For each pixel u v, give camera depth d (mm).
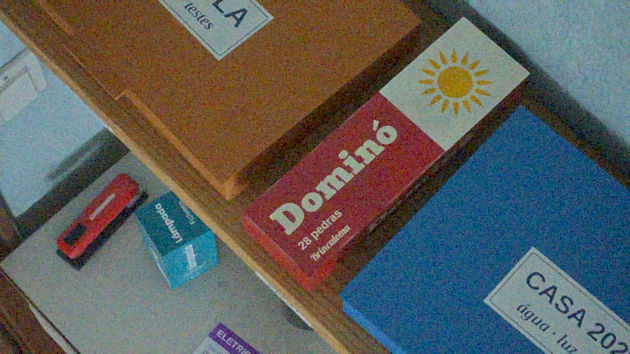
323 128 928
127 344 1469
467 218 859
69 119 1458
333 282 884
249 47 907
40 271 1502
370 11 919
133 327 1477
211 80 897
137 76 898
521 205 863
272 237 850
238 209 904
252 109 889
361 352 865
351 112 933
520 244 853
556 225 858
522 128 885
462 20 913
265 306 1488
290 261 848
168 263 1413
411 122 883
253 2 921
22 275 1500
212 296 1492
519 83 895
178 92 893
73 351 1494
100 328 1476
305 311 877
